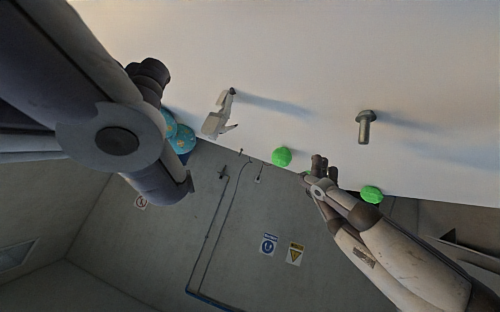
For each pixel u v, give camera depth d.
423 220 1.548
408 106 0.122
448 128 0.126
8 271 0.955
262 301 1.320
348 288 1.373
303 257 1.456
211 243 1.468
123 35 0.168
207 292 1.326
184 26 0.128
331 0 0.076
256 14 0.098
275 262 1.434
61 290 1.078
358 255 0.080
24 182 0.927
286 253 1.464
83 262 1.344
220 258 1.427
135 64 0.067
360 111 0.154
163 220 1.515
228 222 1.541
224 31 0.120
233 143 0.627
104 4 0.130
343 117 0.177
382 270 0.068
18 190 0.908
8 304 0.858
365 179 0.414
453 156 0.161
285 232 1.529
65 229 1.291
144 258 1.391
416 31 0.073
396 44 0.083
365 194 0.459
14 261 1.014
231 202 1.561
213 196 1.619
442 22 0.066
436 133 0.138
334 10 0.080
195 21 0.119
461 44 0.070
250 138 0.445
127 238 1.440
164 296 1.297
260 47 0.124
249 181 1.687
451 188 0.248
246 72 0.164
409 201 1.672
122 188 1.597
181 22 0.125
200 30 0.127
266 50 0.125
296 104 0.190
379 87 0.117
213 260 1.419
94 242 1.408
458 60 0.077
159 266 1.376
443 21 0.065
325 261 1.449
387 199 1.672
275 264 1.428
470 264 1.027
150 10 0.122
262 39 0.116
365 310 1.313
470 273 1.009
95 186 1.476
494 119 0.099
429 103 0.111
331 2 0.077
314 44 0.104
